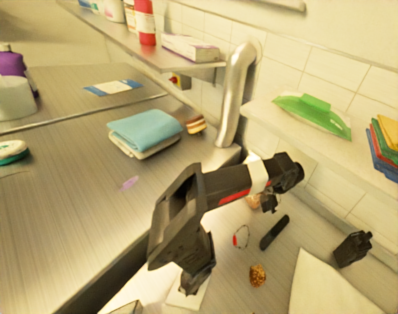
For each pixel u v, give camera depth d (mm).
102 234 357
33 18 1097
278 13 512
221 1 622
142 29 560
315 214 613
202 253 292
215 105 823
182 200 240
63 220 360
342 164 258
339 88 470
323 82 490
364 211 537
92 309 334
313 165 597
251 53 558
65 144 514
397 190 239
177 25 807
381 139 288
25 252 308
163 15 849
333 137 327
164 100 874
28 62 1150
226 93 579
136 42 591
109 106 720
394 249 517
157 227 206
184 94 961
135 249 376
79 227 357
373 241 533
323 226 581
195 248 265
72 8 805
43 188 401
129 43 560
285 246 497
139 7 529
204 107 884
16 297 266
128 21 686
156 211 224
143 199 437
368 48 409
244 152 802
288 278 434
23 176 412
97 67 996
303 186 653
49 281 287
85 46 1363
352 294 436
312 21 464
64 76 827
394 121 350
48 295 275
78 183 430
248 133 745
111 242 350
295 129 315
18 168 424
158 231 203
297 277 437
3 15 1002
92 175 456
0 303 258
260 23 557
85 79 852
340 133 303
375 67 408
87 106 685
